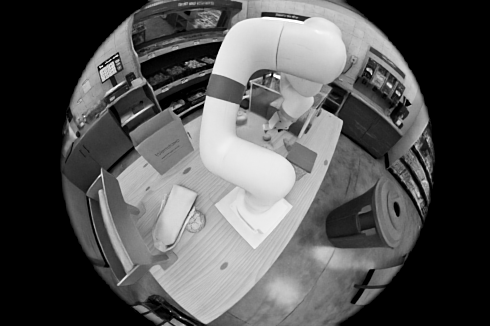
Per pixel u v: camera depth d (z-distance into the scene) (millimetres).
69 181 503
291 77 251
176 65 1540
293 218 400
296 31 90
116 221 155
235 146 184
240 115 594
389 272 342
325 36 81
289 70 136
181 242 331
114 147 1192
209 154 184
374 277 518
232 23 1741
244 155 177
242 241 353
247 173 172
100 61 519
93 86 675
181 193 375
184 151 501
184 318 431
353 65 1363
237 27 108
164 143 395
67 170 452
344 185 1400
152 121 399
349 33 957
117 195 221
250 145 191
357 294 512
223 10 1273
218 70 136
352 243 717
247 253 332
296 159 407
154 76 1384
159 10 524
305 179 491
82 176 781
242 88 172
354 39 983
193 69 1482
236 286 268
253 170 170
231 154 179
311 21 94
